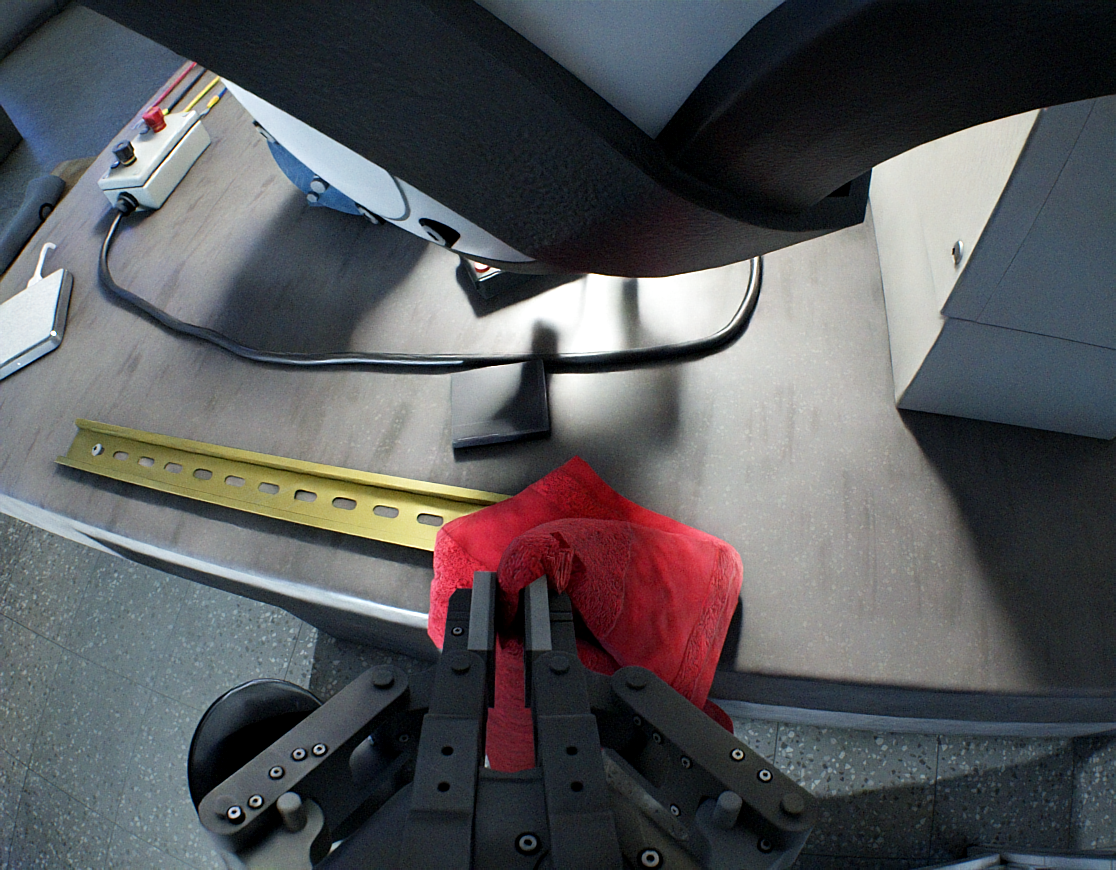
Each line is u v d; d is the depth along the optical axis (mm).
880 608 277
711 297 379
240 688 816
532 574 185
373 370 372
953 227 247
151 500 340
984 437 316
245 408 367
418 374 368
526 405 340
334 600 310
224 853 101
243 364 385
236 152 520
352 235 437
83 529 358
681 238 55
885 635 270
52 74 3009
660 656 224
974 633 265
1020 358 271
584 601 200
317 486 335
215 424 363
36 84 2990
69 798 974
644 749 151
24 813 948
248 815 103
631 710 141
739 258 73
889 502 303
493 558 287
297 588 311
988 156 210
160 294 431
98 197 522
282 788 111
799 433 328
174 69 2559
